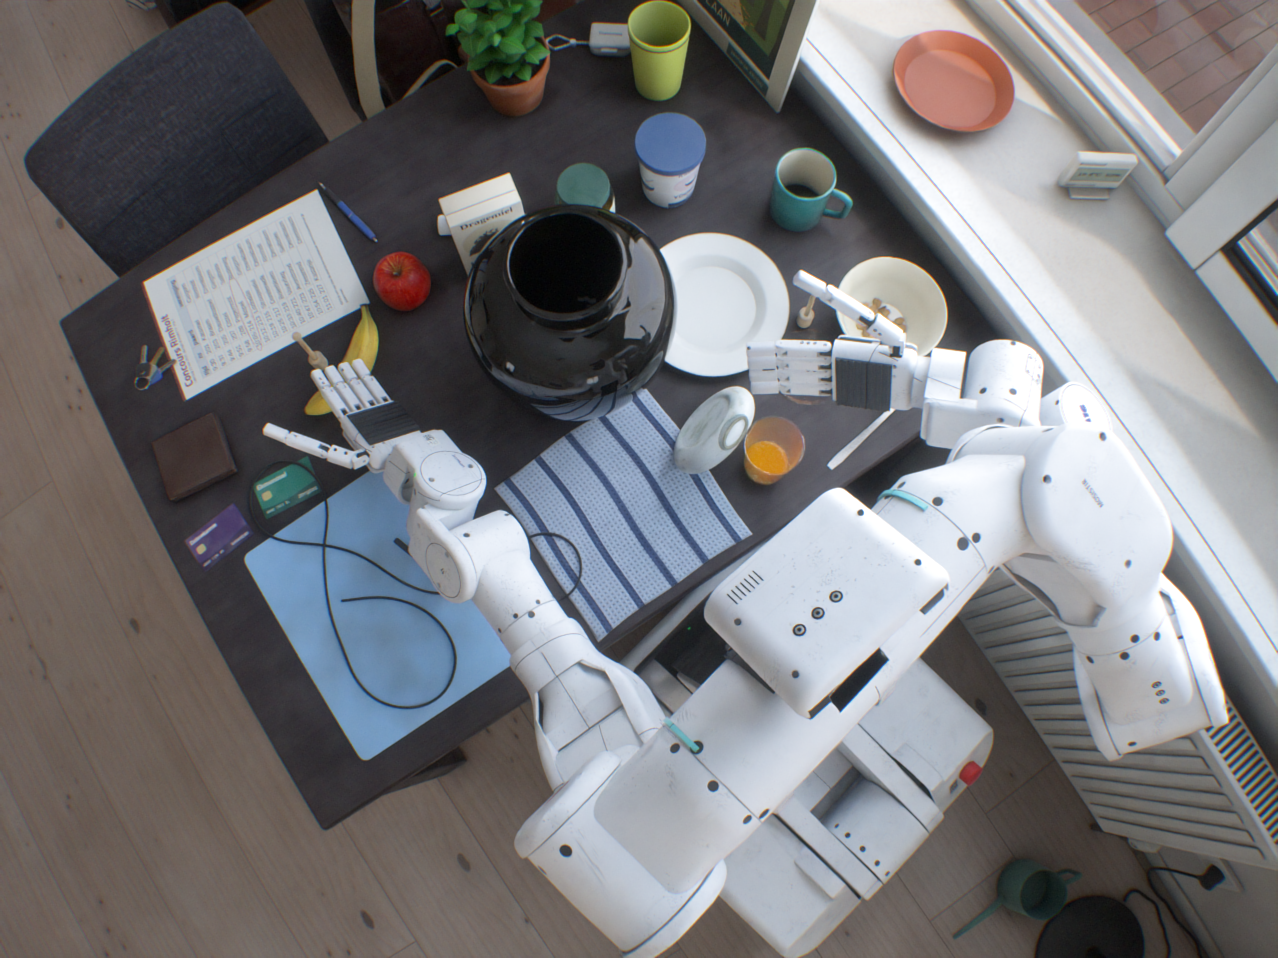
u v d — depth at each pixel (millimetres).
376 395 1207
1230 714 1181
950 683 1922
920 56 1264
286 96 1462
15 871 1843
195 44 1284
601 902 674
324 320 1299
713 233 1299
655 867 669
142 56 1258
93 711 1920
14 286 2139
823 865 1471
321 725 1183
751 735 652
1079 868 1836
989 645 1738
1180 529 1123
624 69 1381
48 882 1839
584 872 674
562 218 1010
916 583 555
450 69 1553
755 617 580
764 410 1266
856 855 1615
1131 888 1823
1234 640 1171
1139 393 1161
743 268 1294
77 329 1304
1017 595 1486
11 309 2125
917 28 1280
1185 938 1796
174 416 1273
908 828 1506
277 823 1872
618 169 1344
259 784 1889
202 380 1282
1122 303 1188
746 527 1232
